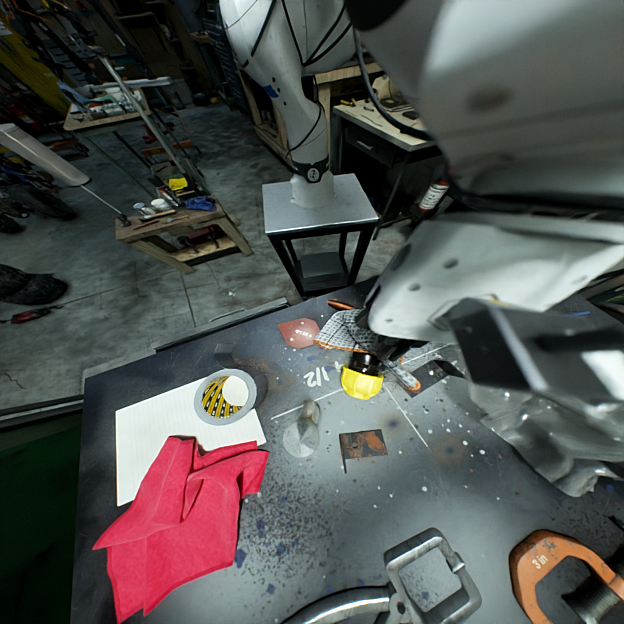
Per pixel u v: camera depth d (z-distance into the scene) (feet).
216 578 0.619
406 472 0.719
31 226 6.226
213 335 1.046
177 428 0.835
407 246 0.313
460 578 0.568
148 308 4.334
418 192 4.577
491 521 0.644
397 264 0.346
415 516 0.661
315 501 0.695
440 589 0.581
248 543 0.653
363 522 0.661
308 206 1.833
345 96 3.642
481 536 0.629
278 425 0.819
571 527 0.626
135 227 3.271
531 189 0.179
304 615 0.560
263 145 8.030
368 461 0.741
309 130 1.216
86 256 5.335
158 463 0.743
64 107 9.899
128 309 4.355
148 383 0.940
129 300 4.481
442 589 0.581
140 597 0.607
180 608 0.594
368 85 0.432
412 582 0.591
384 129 2.820
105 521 0.703
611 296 1.594
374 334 0.719
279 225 1.757
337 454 0.757
